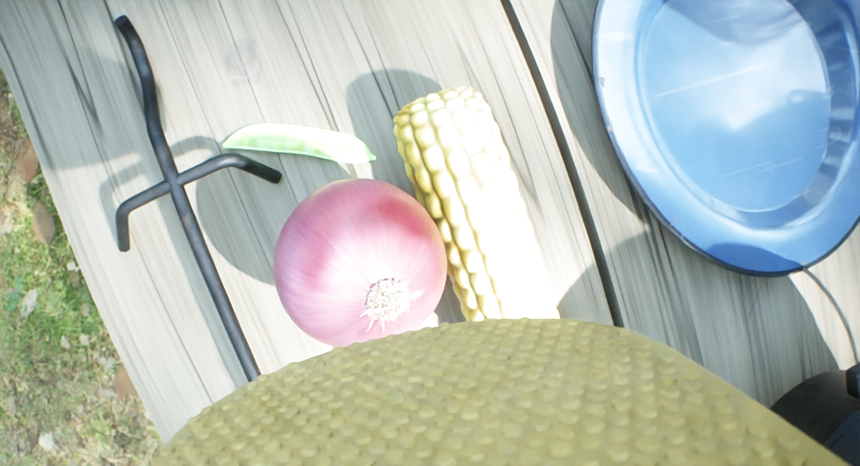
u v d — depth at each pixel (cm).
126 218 25.9
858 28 27.5
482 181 25.8
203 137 27.6
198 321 30.5
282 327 31.2
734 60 28.9
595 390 9.0
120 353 30.4
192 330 30.6
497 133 26.0
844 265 34.1
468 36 27.6
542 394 9.1
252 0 25.6
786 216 31.5
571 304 32.7
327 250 22.1
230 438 9.9
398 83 28.0
